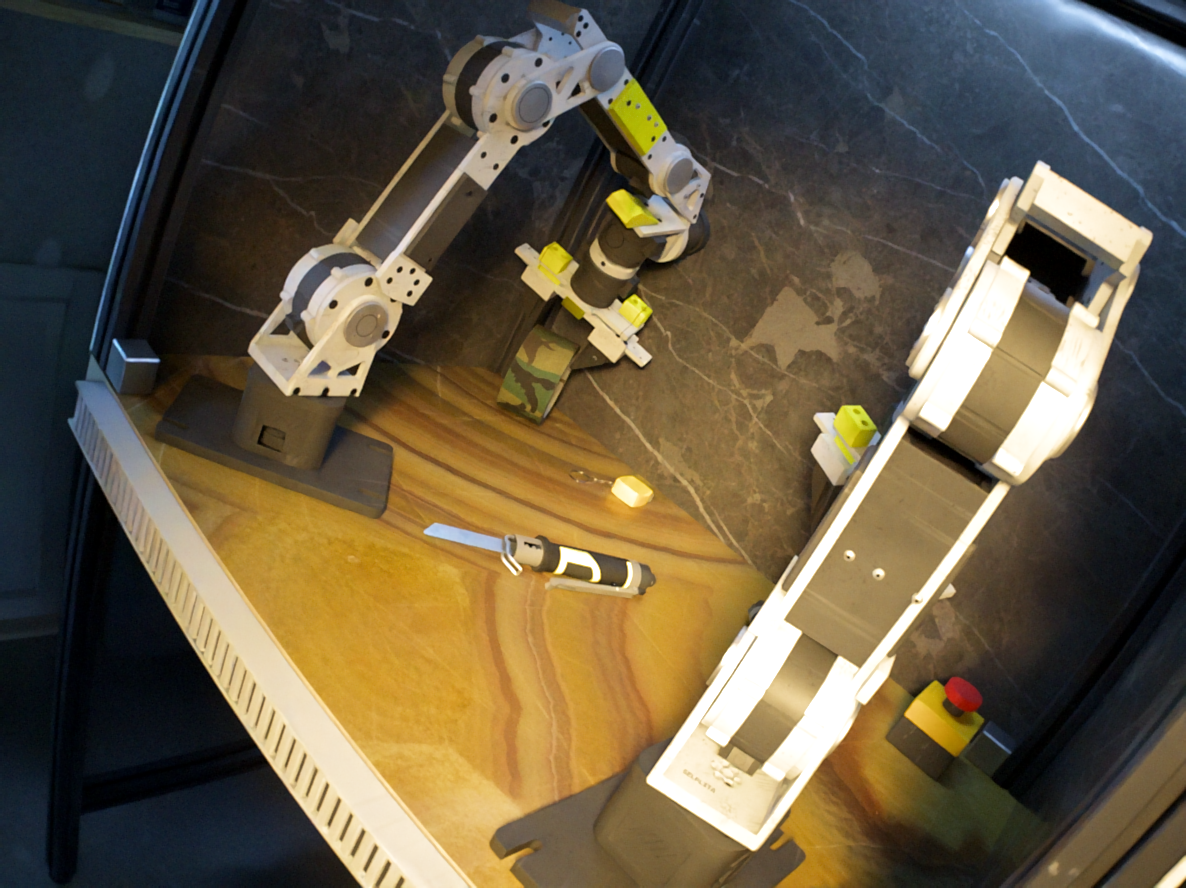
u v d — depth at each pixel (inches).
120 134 48.13
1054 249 17.65
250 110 29.17
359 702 21.66
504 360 47.09
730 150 39.99
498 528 32.88
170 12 41.34
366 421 35.58
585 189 43.65
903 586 17.00
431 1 31.62
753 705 18.31
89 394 27.71
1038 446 13.48
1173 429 28.68
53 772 38.25
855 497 16.80
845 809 26.38
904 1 34.23
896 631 17.38
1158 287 28.77
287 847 53.52
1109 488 30.36
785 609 18.49
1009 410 13.47
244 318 34.45
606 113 31.06
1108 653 29.04
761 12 38.54
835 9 36.27
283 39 28.31
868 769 29.04
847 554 17.29
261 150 30.52
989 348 13.42
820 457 29.61
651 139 32.98
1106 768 19.25
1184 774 10.00
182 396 29.65
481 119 27.36
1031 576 32.36
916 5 33.92
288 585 24.39
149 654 61.74
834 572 17.65
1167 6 26.07
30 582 56.73
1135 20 28.12
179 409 28.82
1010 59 31.65
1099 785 11.51
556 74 27.99
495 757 22.16
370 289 27.99
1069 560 31.39
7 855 41.29
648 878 19.46
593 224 44.21
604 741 24.69
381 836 18.29
